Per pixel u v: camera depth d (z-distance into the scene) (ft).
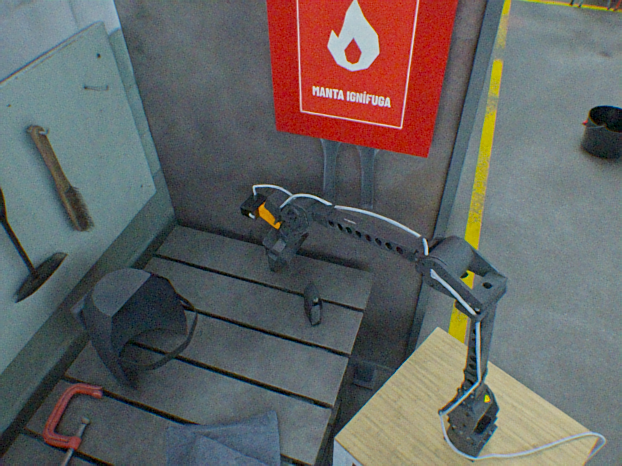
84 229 3.669
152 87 4.120
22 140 3.063
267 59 3.563
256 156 4.268
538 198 9.378
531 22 15.333
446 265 2.767
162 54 3.846
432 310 7.583
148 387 3.761
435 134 3.524
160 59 3.887
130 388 3.757
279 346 3.998
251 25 3.416
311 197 3.649
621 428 6.191
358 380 6.747
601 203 9.241
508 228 8.817
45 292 3.555
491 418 3.601
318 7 2.990
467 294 2.722
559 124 11.180
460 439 3.649
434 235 4.145
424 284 4.617
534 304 7.615
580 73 12.902
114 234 4.190
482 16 2.868
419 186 3.897
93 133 3.665
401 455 3.757
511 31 14.861
